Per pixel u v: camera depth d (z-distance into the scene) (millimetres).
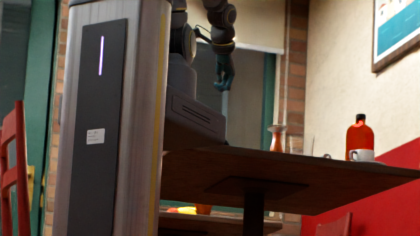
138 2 2021
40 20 4621
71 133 2057
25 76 4575
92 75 2050
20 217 2608
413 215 3682
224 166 2723
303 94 4932
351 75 4387
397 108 3900
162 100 2033
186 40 2247
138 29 2010
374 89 4132
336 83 4552
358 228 4159
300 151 4884
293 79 4928
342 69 4497
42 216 4484
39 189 4508
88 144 2025
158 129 2015
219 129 2281
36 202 4496
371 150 2798
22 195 2614
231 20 2492
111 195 1972
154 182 1994
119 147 1984
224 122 2304
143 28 2008
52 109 4566
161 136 2025
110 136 1998
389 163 3925
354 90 4339
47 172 4518
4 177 2782
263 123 4930
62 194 2043
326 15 4759
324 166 2662
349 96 4387
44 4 4637
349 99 4384
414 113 3752
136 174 1960
